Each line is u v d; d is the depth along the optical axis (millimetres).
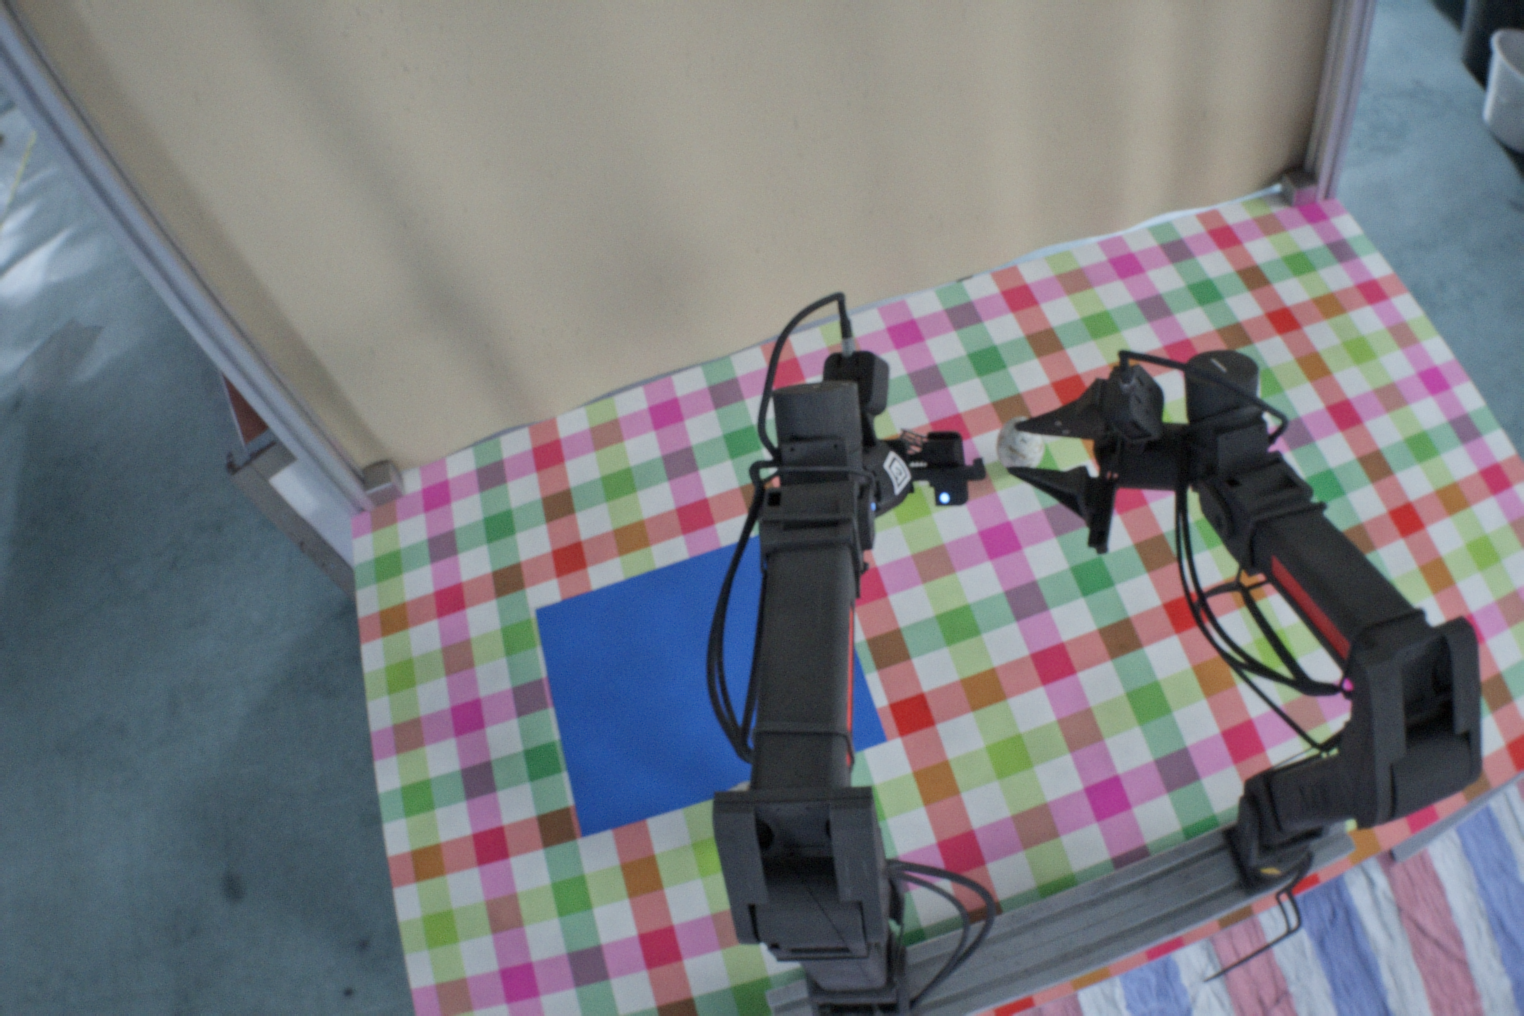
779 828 593
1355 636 597
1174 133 1243
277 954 1887
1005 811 1033
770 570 705
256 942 1905
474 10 887
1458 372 1168
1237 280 1294
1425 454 1125
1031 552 1165
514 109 993
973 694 1099
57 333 3024
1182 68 1153
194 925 1941
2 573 2545
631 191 1116
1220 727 1029
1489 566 1042
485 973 1038
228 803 2070
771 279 1291
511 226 1112
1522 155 2320
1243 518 746
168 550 2443
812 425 780
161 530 2481
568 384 1336
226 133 896
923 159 1183
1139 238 1353
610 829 1095
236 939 1914
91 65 777
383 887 1928
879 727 1099
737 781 1097
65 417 2797
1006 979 921
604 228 1152
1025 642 1116
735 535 1241
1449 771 560
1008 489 1207
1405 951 1523
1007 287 1348
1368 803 580
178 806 2086
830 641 653
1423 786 561
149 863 2028
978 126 1160
